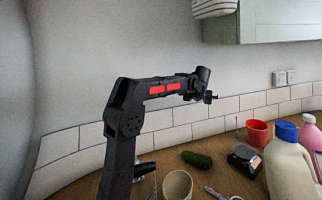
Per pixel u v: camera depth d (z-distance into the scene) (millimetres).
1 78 534
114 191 350
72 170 701
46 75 658
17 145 617
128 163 369
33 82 639
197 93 610
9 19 569
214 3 501
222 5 485
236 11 593
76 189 680
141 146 784
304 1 686
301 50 1121
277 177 518
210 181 640
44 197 687
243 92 978
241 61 963
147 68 785
